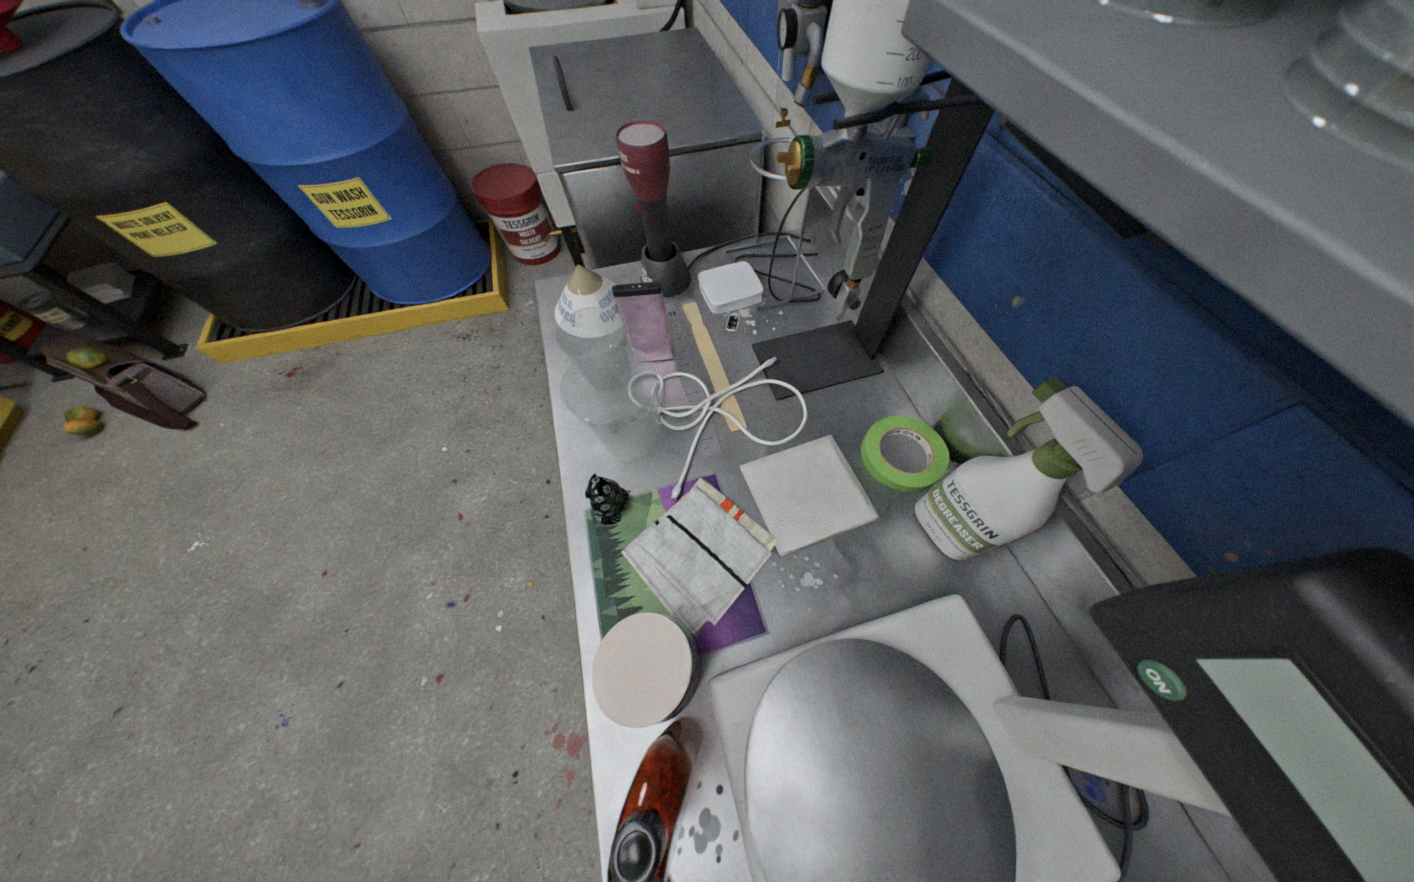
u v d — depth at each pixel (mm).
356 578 1432
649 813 261
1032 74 178
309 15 1235
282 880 1085
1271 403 304
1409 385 112
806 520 552
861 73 327
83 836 1130
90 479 1621
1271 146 140
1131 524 417
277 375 1854
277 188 1504
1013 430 389
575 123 883
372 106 1433
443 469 1627
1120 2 201
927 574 524
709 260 820
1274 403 303
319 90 1311
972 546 476
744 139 865
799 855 337
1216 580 202
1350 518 285
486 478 1607
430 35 1664
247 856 1107
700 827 411
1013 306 474
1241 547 343
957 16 204
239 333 1840
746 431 618
